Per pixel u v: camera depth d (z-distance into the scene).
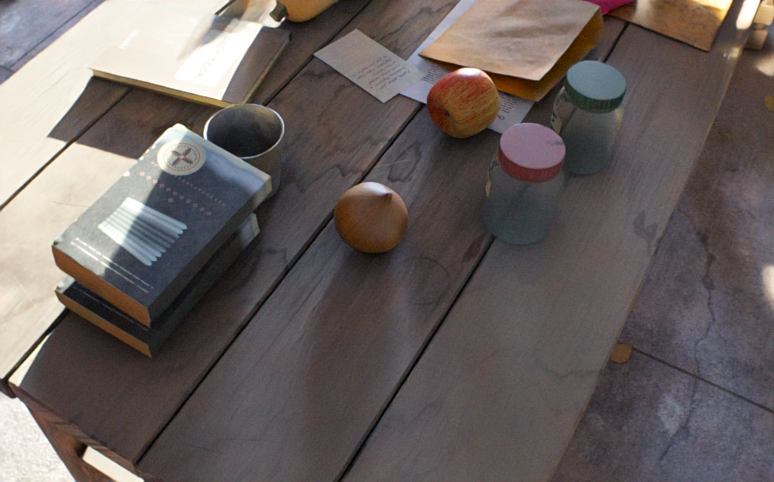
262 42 1.067
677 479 1.568
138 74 1.022
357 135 0.991
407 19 1.133
